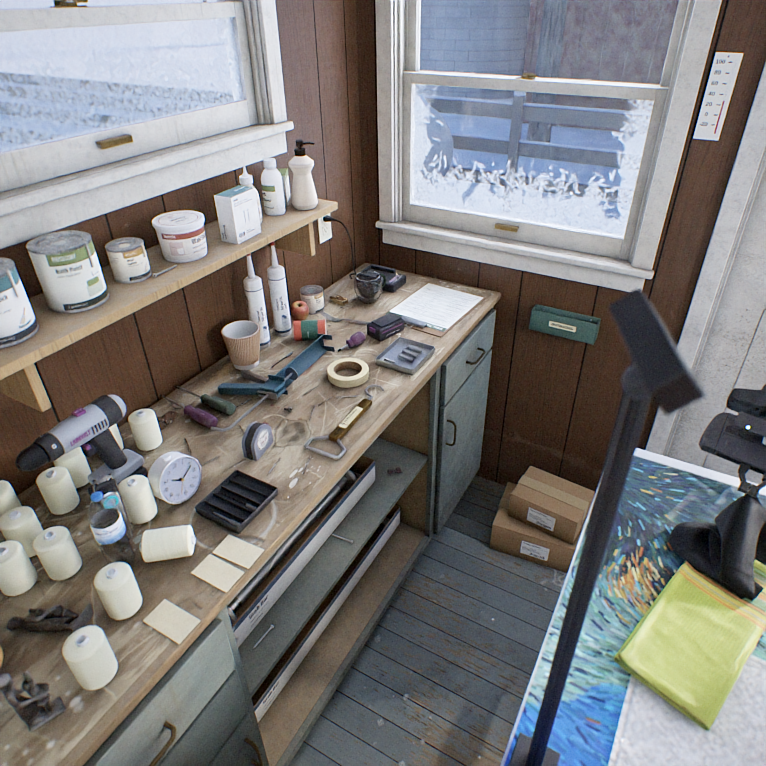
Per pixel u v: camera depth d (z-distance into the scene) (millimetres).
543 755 759
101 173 1195
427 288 2038
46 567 1019
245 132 1523
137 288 1182
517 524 2139
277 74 1566
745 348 1812
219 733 1123
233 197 1328
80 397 1314
